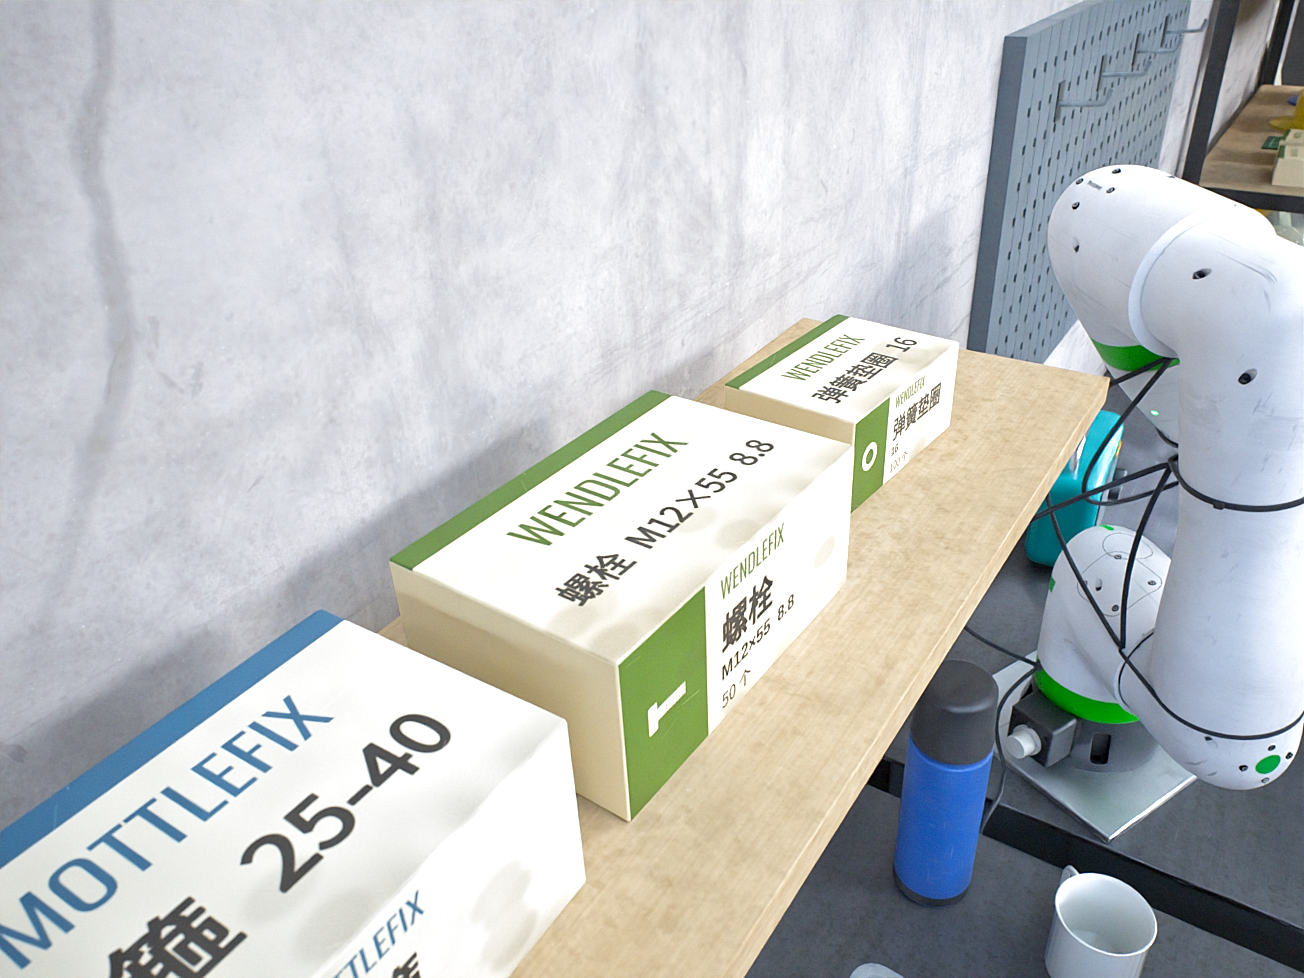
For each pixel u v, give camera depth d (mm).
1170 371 901
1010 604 1410
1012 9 987
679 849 355
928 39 831
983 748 904
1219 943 963
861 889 1030
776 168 671
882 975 902
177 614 375
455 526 401
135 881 263
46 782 348
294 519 409
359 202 396
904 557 498
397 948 262
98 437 332
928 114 873
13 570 320
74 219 308
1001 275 1119
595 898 340
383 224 408
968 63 923
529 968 319
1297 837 1061
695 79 566
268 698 320
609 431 463
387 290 419
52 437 320
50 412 317
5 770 335
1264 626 820
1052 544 1432
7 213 293
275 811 281
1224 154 2322
